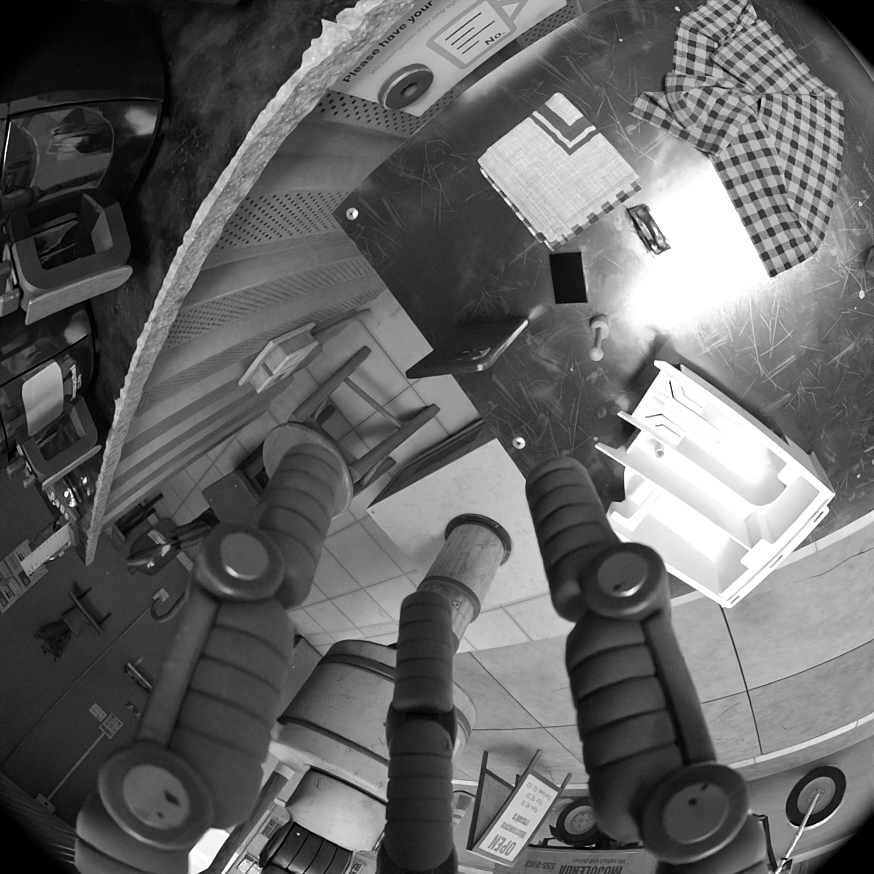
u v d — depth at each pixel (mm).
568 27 289
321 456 97
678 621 1492
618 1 248
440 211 448
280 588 72
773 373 382
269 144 263
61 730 1518
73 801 1243
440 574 1028
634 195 364
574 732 2134
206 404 962
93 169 205
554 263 423
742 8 183
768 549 377
